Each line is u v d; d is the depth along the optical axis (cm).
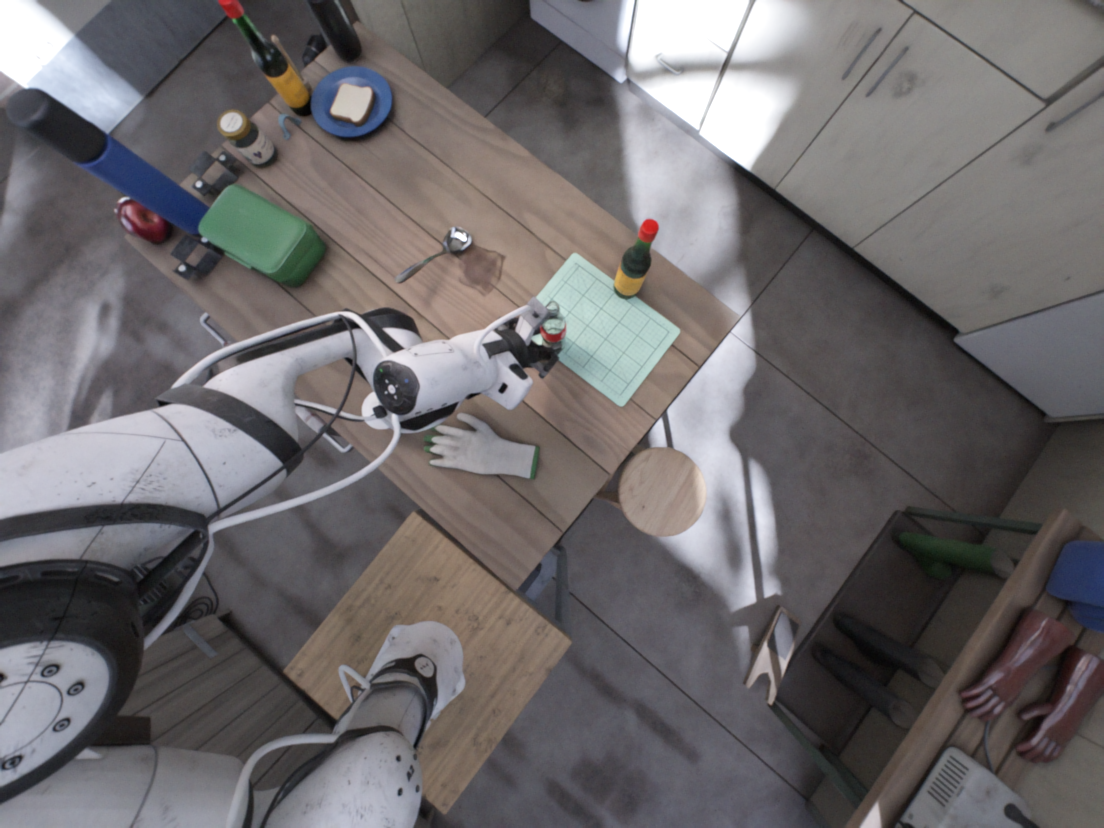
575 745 131.5
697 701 133.7
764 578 139.2
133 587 22.2
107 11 137.7
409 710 48.7
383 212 75.8
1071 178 90.9
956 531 142.2
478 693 66.6
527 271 74.6
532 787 129.7
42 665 17.2
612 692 133.8
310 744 115.2
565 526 68.7
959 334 145.6
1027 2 75.6
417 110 78.8
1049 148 89.6
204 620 123.5
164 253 74.2
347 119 76.8
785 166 137.2
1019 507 139.0
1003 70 85.0
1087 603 86.9
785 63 112.5
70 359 146.3
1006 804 82.2
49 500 21.0
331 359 42.1
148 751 25.7
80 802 21.1
